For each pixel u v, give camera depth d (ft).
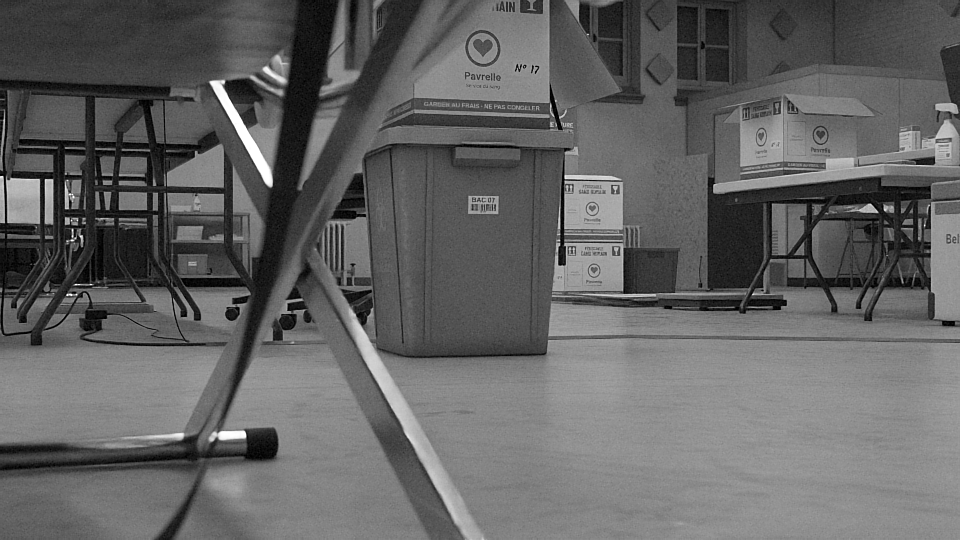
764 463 4.365
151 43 2.930
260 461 4.411
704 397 6.600
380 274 10.251
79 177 21.731
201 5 2.670
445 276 9.566
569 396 6.653
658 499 3.684
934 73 47.202
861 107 18.348
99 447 4.247
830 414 5.831
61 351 10.271
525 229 9.715
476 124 9.640
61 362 9.067
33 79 3.975
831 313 18.957
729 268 37.503
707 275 37.106
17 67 3.140
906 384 7.340
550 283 9.819
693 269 37.637
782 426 5.388
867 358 9.464
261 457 4.504
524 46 9.750
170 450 4.336
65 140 15.848
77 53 2.981
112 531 3.236
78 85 4.217
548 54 9.808
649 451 4.651
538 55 9.784
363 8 3.138
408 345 9.569
